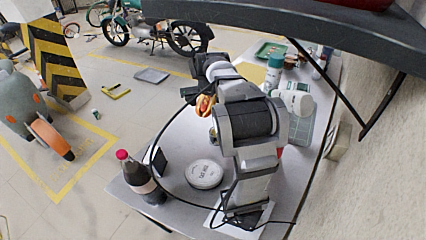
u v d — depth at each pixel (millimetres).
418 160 153
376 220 176
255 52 1287
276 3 181
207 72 422
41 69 1733
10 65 1096
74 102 2055
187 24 2438
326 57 993
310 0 206
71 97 1993
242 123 286
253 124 289
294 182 680
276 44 1335
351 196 288
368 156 299
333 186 417
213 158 747
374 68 446
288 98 804
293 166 724
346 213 269
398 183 172
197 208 617
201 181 640
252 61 1207
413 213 123
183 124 859
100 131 1903
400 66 152
